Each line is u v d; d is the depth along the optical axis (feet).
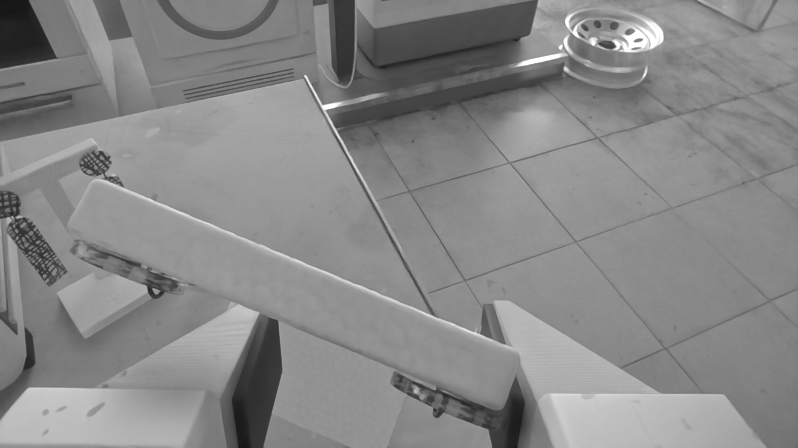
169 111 1.718
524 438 0.257
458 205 5.772
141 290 1.211
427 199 5.823
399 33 6.623
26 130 5.517
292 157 1.579
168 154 1.575
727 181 6.148
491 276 5.132
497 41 7.354
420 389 0.242
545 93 7.276
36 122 5.501
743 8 8.651
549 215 5.704
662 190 6.016
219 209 1.428
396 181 6.006
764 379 4.457
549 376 0.257
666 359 4.568
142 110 6.261
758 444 0.201
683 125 6.863
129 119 1.685
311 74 6.506
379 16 6.321
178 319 1.194
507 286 5.056
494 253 5.327
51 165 0.997
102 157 1.052
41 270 1.090
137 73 6.792
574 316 4.844
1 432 0.200
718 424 0.210
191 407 0.214
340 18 6.247
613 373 0.260
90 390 0.221
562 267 5.228
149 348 1.143
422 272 5.144
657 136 6.690
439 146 6.446
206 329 0.293
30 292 1.232
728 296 5.034
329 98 6.513
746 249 5.442
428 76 6.901
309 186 1.497
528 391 0.251
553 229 5.567
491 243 5.415
